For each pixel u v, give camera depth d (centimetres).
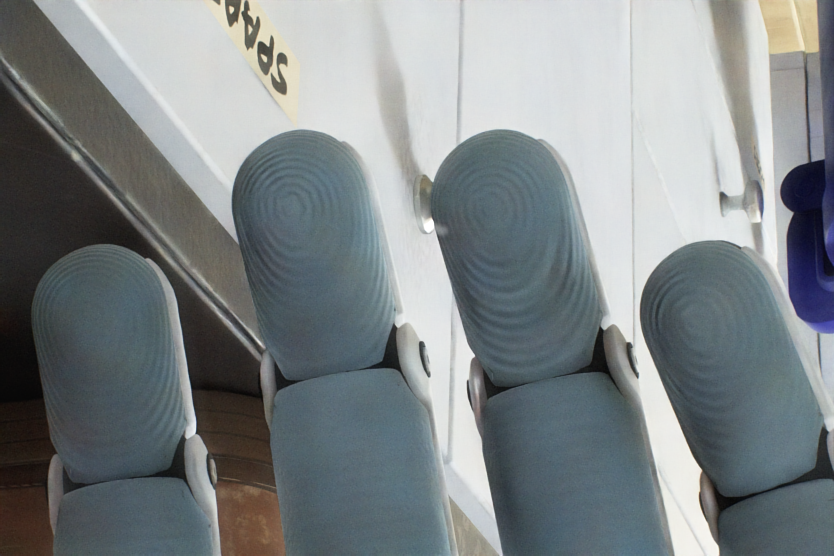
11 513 51.1
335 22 58.5
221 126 49.2
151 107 46.0
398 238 62.7
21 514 51.0
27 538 50.7
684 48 125.1
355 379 19.9
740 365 17.2
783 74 183.3
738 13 154.1
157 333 20.0
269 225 19.8
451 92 70.3
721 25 143.6
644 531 18.8
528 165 18.9
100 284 19.8
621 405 19.1
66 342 19.8
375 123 61.4
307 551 19.8
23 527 50.8
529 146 19.0
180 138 47.3
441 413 65.6
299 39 55.3
